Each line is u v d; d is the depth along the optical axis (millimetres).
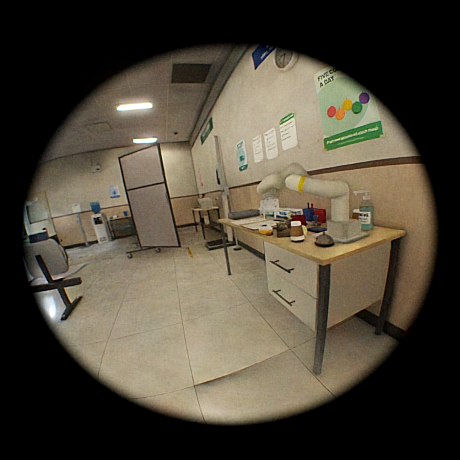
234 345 1130
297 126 1358
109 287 2192
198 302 1681
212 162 3821
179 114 3726
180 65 2095
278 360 971
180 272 2432
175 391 833
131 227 5404
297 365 916
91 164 4916
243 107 2060
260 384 837
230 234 3475
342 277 771
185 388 852
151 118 3682
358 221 798
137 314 1576
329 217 1295
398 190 808
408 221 793
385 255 863
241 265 2408
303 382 806
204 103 3389
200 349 1125
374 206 956
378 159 865
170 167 5771
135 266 2881
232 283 1961
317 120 1165
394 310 923
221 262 2604
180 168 5878
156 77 2282
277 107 1509
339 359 896
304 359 947
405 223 810
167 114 3627
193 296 1796
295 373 869
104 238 5227
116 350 1146
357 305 865
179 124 4296
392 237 773
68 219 5059
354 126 932
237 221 1717
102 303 1810
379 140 826
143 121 3753
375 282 880
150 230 3106
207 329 1310
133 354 1109
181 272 2428
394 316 924
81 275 2716
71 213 5059
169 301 1751
